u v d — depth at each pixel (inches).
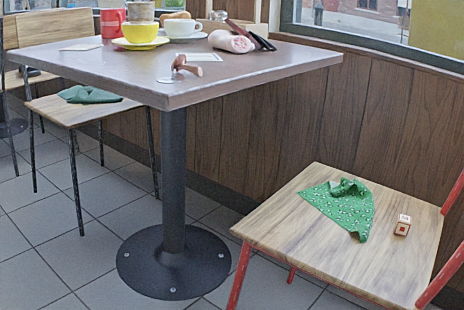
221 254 50.28
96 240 53.33
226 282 45.93
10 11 120.02
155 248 50.79
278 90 48.35
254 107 52.13
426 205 28.94
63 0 88.79
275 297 43.16
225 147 58.59
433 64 34.11
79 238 53.54
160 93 20.57
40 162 76.36
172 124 40.10
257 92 50.94
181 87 21.57
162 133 41.25
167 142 41.19
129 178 70.98
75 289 43.75
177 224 46.05
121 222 57.80
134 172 73.25
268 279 46.25
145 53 32.33
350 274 21.85
